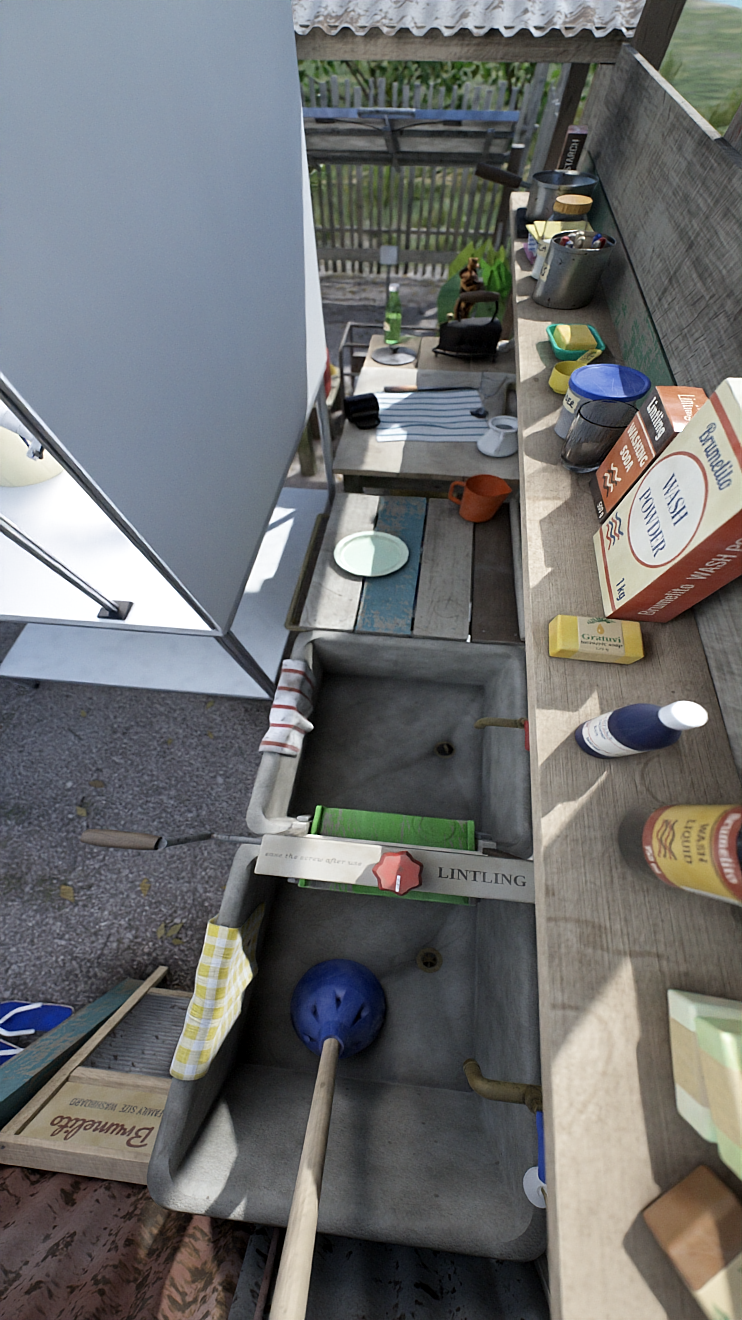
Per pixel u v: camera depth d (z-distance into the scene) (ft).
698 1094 0.924
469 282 4.766
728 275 1.751
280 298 3.230
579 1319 0.830
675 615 1.573
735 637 1.450
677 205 2.239
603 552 1.740
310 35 3.946
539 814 1.299
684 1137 0.952
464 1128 2.569
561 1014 1.059
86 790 5.262
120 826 5.053
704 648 1.587
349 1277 2.035
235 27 2.134
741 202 1.736
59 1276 1.920
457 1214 2.016
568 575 1.760
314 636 3.563
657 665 1.548
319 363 4.599
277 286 3.139
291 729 3.175
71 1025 3.420
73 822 5.077
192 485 2.338
